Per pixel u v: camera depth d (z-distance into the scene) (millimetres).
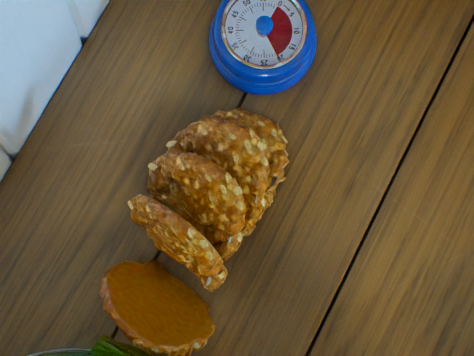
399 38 561
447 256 528
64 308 516
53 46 512
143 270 504
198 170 475
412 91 553
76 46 548
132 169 537
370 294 522
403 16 565
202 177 476
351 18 564
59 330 513
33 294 518
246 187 495
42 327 514
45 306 517
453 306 521
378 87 553
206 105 548
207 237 502
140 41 557
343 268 525
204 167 473
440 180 540
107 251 525
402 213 534
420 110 550
